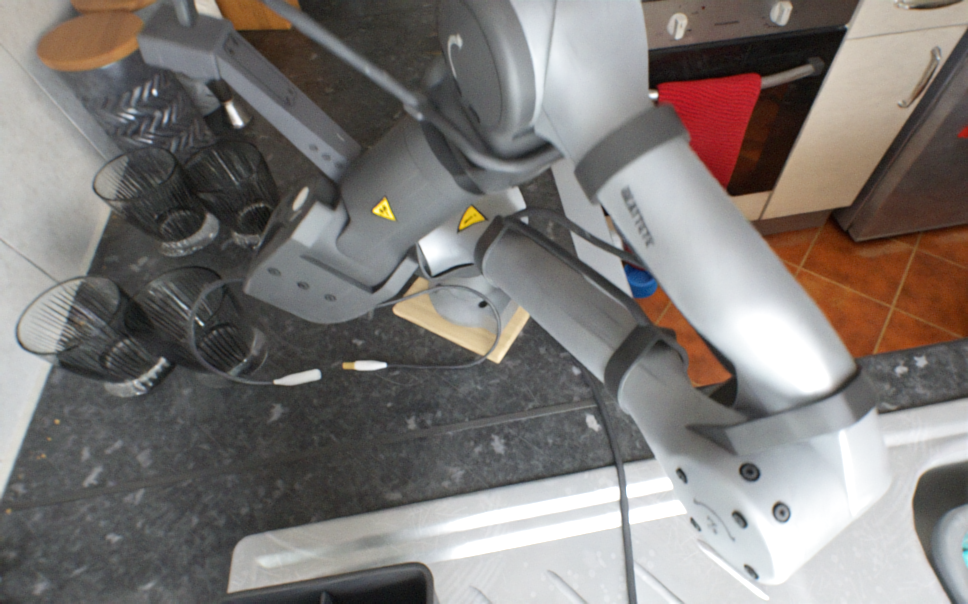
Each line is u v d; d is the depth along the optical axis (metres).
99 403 0.519
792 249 1.780
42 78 0.604
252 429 0.498
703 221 0.184
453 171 0.294
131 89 0.613
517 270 0.372
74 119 0.643
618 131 0.189
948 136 1.388
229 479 0.472
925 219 1.692
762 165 1.450
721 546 0.230
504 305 0.522
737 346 0.186
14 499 0.468
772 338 0.178
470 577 0.430
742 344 0.184
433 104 0.273
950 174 1.523
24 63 0.582
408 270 0.372
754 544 0.204
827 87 1.271
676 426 0.242
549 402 0.504
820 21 1.124
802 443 0.210
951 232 1.800
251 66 0.291
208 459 0.483
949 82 1.311
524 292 0.362
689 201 0.185
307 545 0.435
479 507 0.447
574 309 0.322
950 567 0.425
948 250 1.757
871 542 0.429
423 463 0.475
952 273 1.702
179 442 0.493
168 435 0.498
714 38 1.112
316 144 0.324
